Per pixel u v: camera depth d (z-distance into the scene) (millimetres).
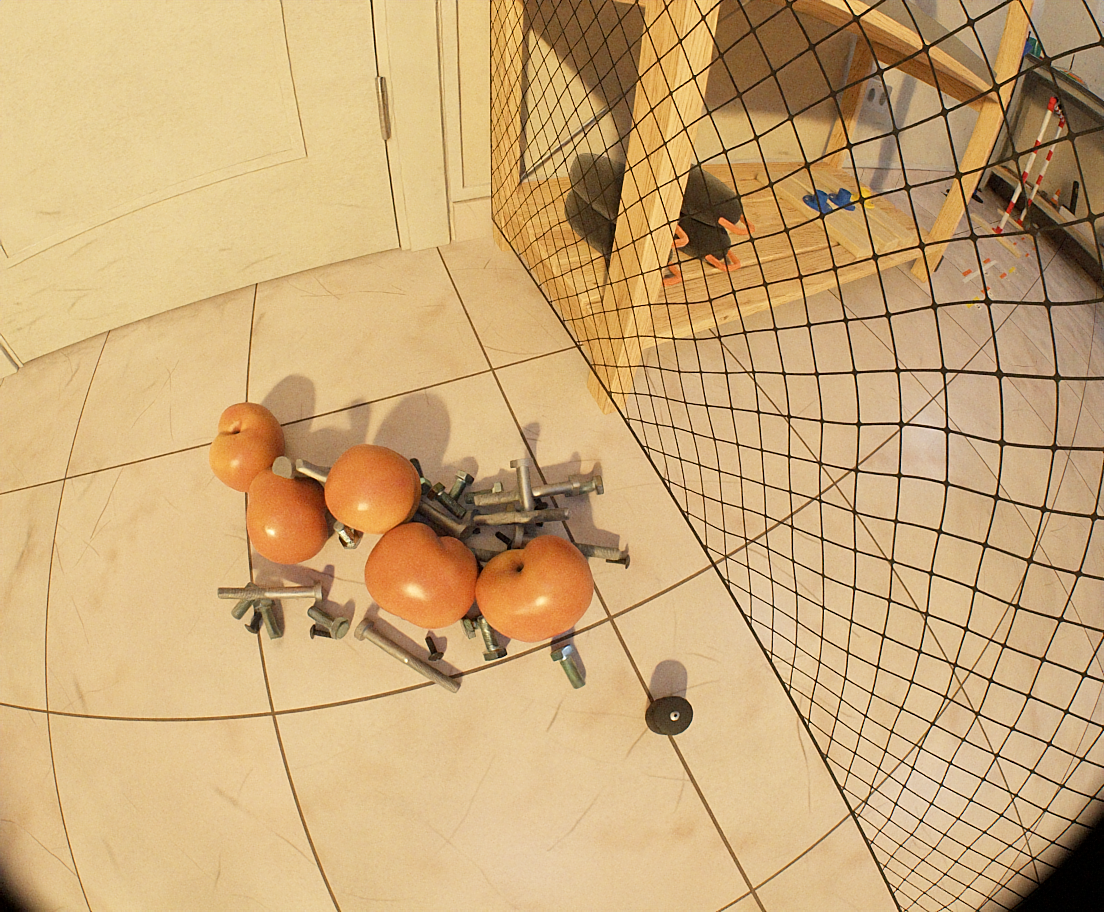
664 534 396
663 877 167
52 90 313
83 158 395
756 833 182
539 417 495
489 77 575
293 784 217
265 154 527
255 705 262
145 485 398
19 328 469
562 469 449
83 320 533
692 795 220
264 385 515
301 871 157
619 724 273
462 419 491
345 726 263
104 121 383
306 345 566
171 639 286
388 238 695
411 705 283
